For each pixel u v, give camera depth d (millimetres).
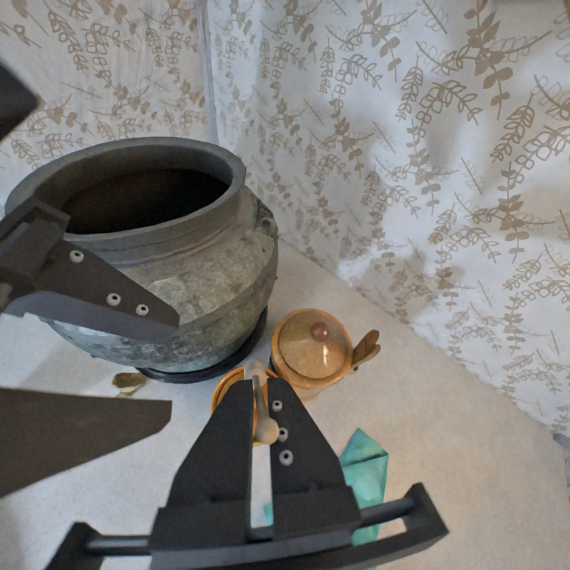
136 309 107
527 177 247
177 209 435
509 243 306
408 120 303
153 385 377
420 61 248
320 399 410
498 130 240
